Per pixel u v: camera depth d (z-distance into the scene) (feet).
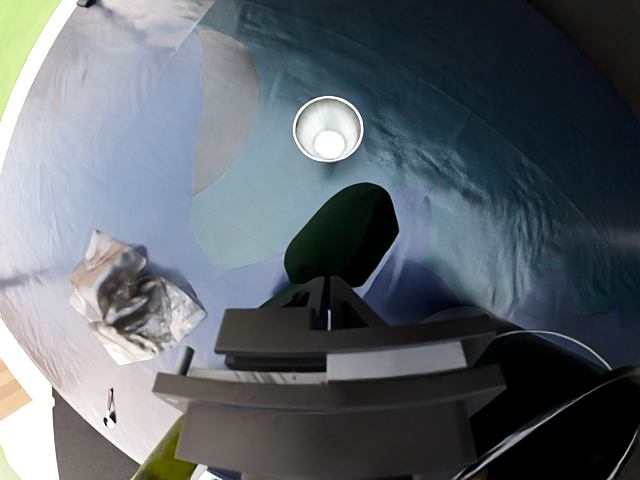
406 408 0.199
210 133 1.193
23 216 1.329
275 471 0.169
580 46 1.057
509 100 1.085
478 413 0.510
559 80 1.039
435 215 1.166
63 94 1.224
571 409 0.682
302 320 0.271
